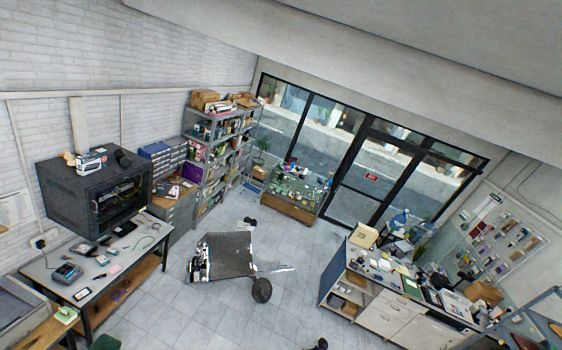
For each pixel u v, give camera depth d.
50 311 1.451
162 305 2.416
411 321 2.602
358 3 0.847
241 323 2.516
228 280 2.916
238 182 4.837
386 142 3.923
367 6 0.843
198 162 2.992
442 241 4.085
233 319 2.525
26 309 1.325
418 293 2.543
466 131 1.249
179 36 2.148
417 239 4.119
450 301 2.536
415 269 2.941
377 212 4.481
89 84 1.570
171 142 2.585
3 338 1.226
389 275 2.677
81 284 1.687
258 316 2.643
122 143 2.035
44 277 1.649
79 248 1.885
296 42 1.326
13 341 1.289
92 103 1.644
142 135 2.235
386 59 1.229
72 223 1.602
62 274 1.636
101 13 1.457
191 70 2.516
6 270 1.571
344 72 1.313
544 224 2.618
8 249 1.527
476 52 0.899
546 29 0.558
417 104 1.268
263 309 2.734
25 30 1.166
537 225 2.685
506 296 2.677
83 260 1.839
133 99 1.960
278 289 3.038
